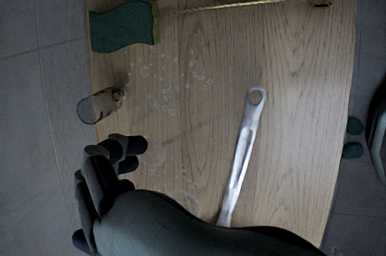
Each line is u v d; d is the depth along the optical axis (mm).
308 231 495
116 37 454
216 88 463
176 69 473
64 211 493
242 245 96
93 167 134
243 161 469
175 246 100
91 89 537
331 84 406
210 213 545
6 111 362
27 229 406
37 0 384
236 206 522
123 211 109
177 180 542
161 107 504
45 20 409
